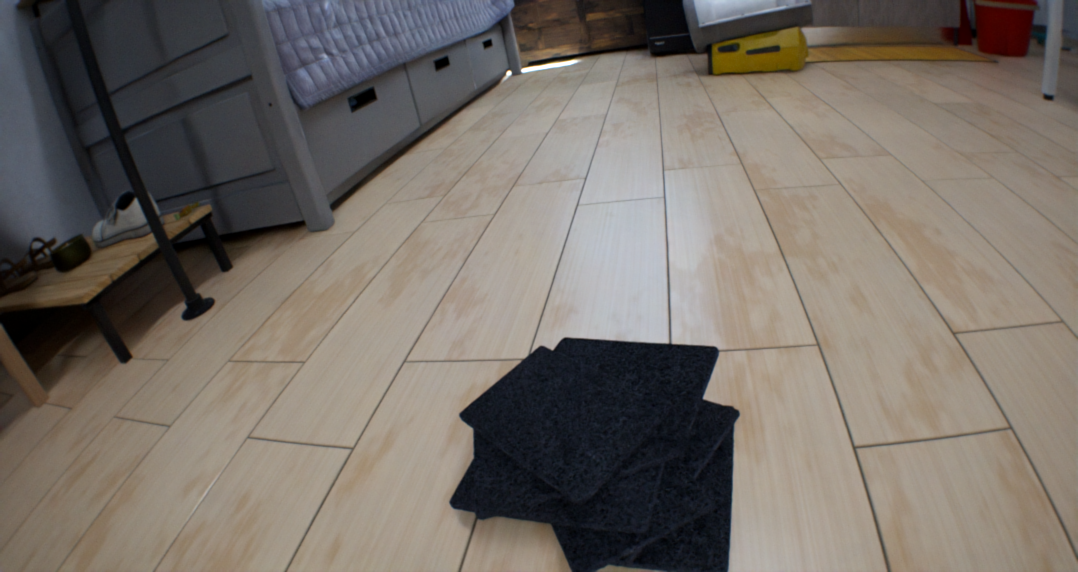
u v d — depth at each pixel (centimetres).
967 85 140.3
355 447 53.1
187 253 128.0
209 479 51.2
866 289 59.9
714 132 126.0
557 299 71.7
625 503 37.6
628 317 65.0
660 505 38.0
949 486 34.7
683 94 169.8
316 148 118.1
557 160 126.9
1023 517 29.8
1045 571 25.4
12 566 39.2
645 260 76.5
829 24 220.8
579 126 153.1
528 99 209.3
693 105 153.9
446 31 196.1
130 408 66.3
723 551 35.4
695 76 196.2
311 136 116.2
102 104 69.3
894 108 124.7
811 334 55.2
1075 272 51.9
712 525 37.5
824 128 116.7
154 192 119.8
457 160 145.1
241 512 46.5
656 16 244.3
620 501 37.8
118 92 105.5
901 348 49.8
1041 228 62.4
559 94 206.7
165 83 100.9
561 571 37.3
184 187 117.1
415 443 52.3
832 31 224.8
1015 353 44.2
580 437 42.8
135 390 70.6
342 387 62.8
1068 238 58.5
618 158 119.9
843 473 39.1
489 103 219.0
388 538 42.3
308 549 42.0
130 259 81.0
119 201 91.9
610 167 115.3
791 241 73.4
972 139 97.7
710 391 51.2
